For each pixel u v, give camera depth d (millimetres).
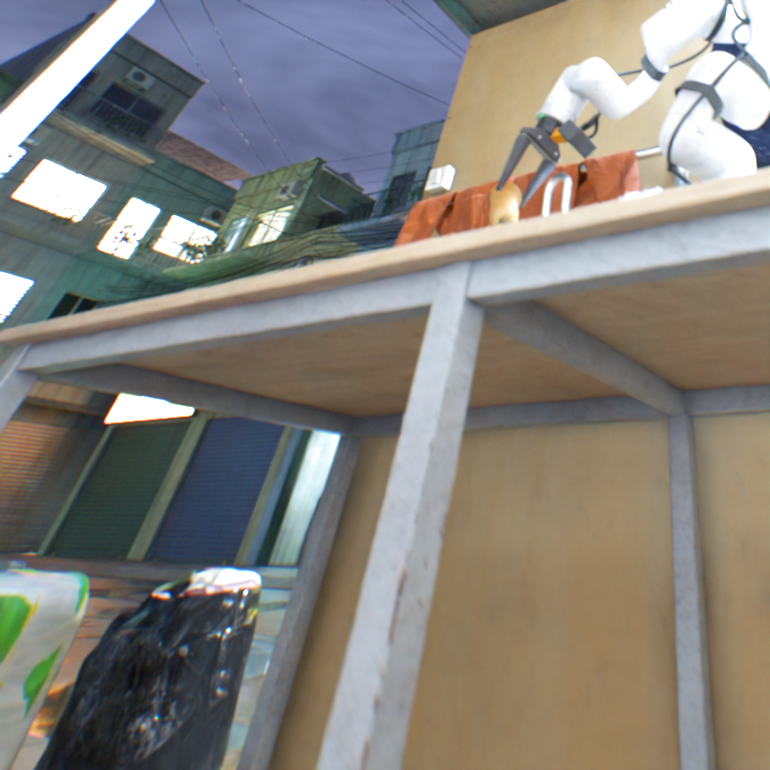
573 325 627
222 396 925
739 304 569
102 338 668
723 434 888
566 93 1045
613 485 910
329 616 973
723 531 809
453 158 1653
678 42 989
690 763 636
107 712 1076
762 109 865
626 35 1667
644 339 673
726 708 695
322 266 538
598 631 798
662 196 416
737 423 890
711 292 543
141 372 834
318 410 1072
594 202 1189
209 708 1138
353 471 1134
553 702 770
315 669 928
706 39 1058
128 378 818
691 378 830
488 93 1790
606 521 882
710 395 878
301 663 944
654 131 1371
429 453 388
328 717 876
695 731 650
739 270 498
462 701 815
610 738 723
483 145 1630
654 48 987
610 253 431
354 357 764
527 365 783
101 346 658
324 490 1064
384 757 302
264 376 866
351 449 1109
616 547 854
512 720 777
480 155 1607
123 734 1053
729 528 808
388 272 515
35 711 885
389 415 1112
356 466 1138
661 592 795
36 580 931
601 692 755
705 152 814
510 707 787
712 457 875
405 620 336
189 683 1120
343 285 542
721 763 667
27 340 725
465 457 1050
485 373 826
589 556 862
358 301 518
